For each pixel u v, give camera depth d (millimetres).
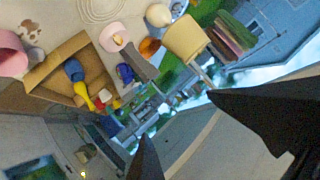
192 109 4217
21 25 111
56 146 1061
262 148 876
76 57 336
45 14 142
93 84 559
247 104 53
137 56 521
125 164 2982
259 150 892
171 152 2686
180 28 349
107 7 275
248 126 61
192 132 2859
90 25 285
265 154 783
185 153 1933
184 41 363
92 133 2656
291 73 998
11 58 114
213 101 86
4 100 470
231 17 1140
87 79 504
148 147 67
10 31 97
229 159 1174
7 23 87
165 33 375
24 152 536
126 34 400
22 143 567
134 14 394
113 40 358
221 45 1411
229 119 1994
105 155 2334
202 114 3405
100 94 645
